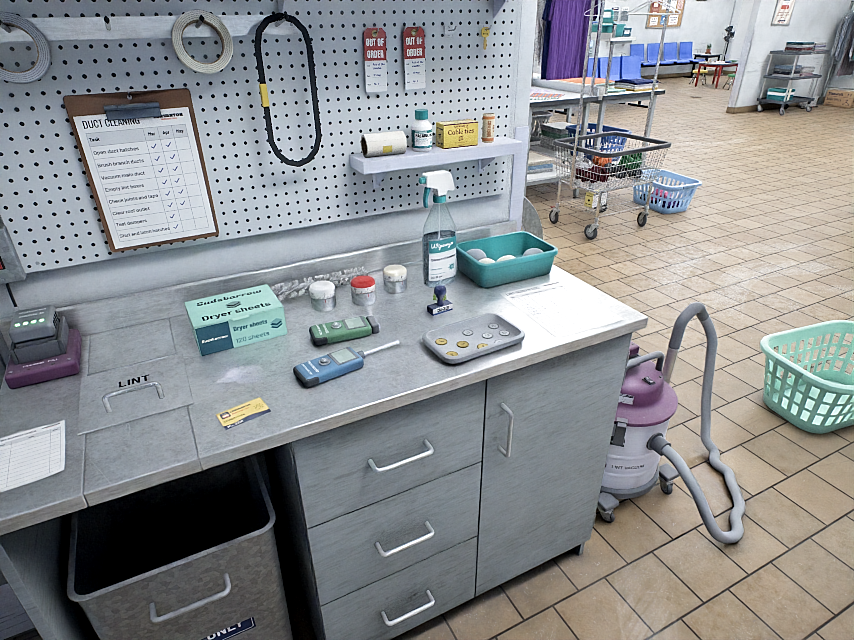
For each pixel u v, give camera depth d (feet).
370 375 3.647
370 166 4.272
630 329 4.259
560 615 5.265
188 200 4.021
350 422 3.372
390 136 4.311
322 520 3.752
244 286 4.543
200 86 3.781
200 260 4.370
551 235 14.216
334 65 4.120
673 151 22.506
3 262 3.643
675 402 5.945
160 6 3.488
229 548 3.629
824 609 5.286
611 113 31.042
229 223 4.275
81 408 3.349
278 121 4.112
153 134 3.738
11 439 3.128
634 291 11.323
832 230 14.293
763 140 24.181
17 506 2.702
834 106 32.156
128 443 3.093
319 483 3.589
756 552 5.850
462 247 5.073
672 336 6.175
